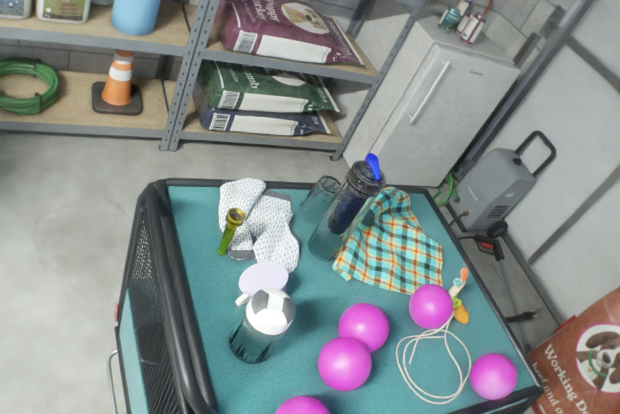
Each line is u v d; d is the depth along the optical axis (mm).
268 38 1952
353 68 2272
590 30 2265
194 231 947
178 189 1006
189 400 641
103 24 1777
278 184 1120
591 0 2228
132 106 2139
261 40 1946
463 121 2423
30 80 2041
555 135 2470
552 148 2389
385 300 1008
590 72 2277
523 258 2628
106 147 2111
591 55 2248
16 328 1432
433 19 2265
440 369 935
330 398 808
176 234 926
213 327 821
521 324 2286
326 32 2128
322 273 996
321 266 1008
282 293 751
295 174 2464
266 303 724
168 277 737
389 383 871
